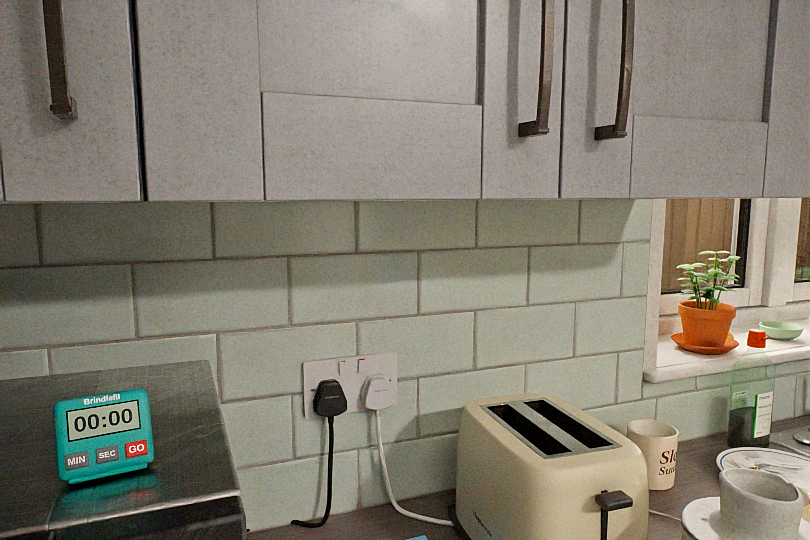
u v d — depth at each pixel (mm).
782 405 1275
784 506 551
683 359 1179
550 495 638
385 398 878
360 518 898
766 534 560
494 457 722
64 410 423
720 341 1213
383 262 883
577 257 1018
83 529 367
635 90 647
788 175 740
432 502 944
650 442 968
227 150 485
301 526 877
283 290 832
